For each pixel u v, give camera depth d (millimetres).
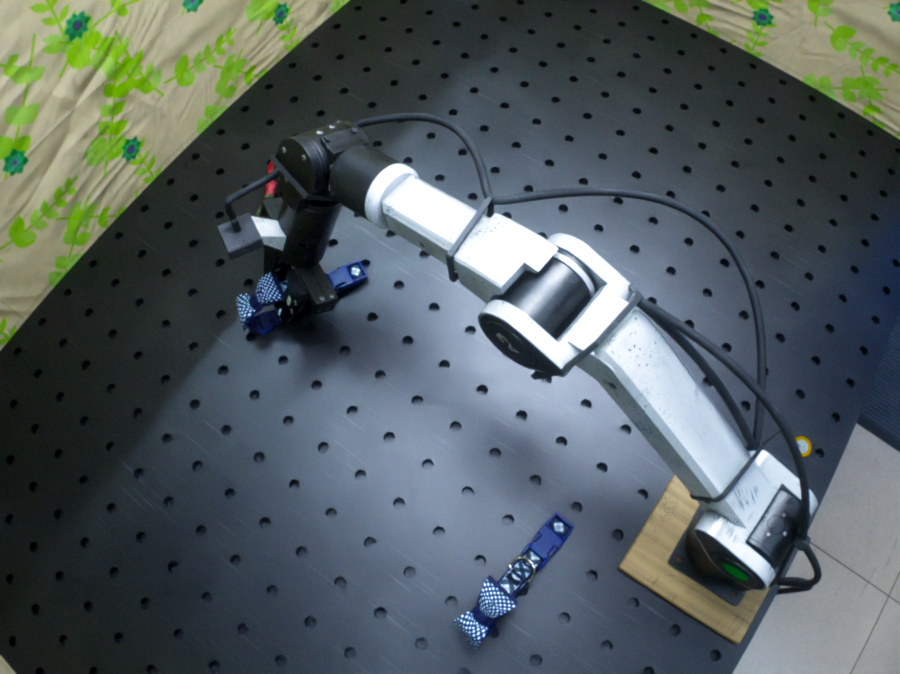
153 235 841
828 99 917
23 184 685
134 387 757
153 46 742
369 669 632
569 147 879
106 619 649
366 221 839
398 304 792
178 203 860
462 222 525
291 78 944
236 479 712
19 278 753
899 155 876
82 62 665
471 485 706
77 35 637
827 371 745
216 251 828
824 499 1481
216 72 864
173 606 657
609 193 510
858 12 777
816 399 732
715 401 735
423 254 830
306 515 696
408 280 804
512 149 879
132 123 786
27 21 571
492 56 951
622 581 661
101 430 736
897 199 844
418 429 731
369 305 792
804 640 1352
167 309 797
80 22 630
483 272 496
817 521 1461
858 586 1393
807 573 1413
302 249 667
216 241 834
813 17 831
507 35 969
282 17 908
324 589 665
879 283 791
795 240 817
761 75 935
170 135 858
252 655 637
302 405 745
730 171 861
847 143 883
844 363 748
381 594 662
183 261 824
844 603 1379
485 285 505
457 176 863
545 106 909
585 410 735
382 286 802
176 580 668
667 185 853
